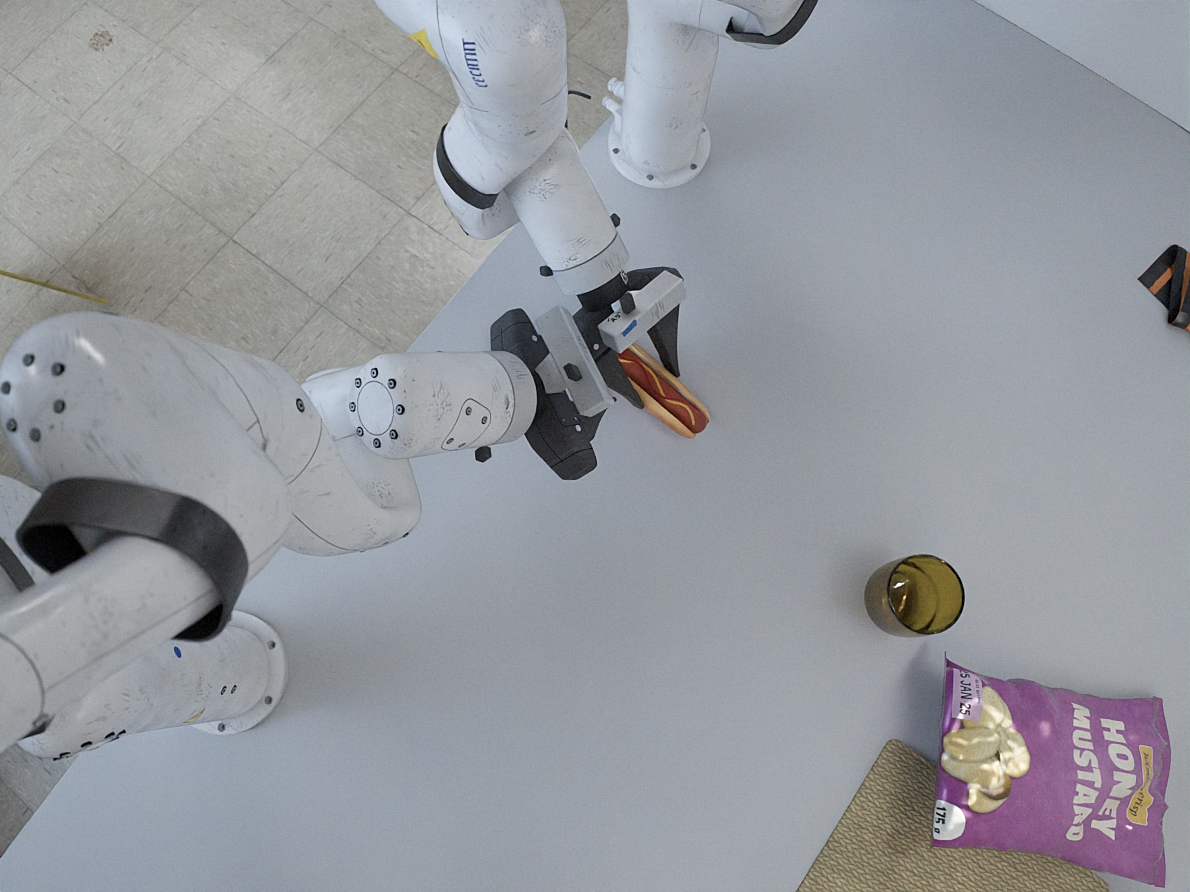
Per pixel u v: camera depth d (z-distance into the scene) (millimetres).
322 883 727
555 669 782
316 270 1755
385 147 1841
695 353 871
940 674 781
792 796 751
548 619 795
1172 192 933
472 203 672
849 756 760
